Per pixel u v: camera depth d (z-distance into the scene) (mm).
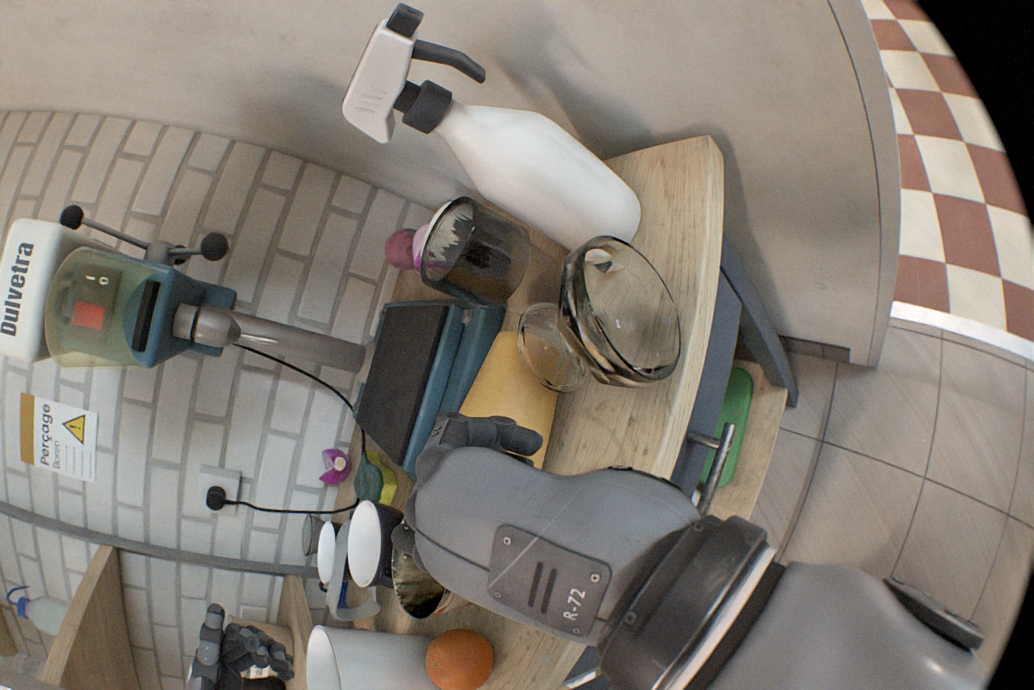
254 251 605
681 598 62
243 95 382
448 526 128
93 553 567
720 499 566
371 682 272
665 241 217
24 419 460
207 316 354
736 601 54
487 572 119
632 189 247
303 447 726
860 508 358
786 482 550
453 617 343
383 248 700
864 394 390
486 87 304
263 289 631
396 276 724
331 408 732
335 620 850
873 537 308
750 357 689
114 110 386
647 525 85
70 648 295
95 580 448
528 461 192
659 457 203
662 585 69
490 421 189
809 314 406
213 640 244
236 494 644
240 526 703
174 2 174
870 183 115
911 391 269
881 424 341
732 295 274
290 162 586
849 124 88
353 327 713
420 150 484
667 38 148
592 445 253
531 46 223
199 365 612
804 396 541
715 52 132
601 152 347
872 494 337
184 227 540
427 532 138
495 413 258
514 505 112
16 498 467
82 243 254
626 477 98
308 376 666
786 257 324
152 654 658
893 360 317
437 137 436
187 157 507
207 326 353
